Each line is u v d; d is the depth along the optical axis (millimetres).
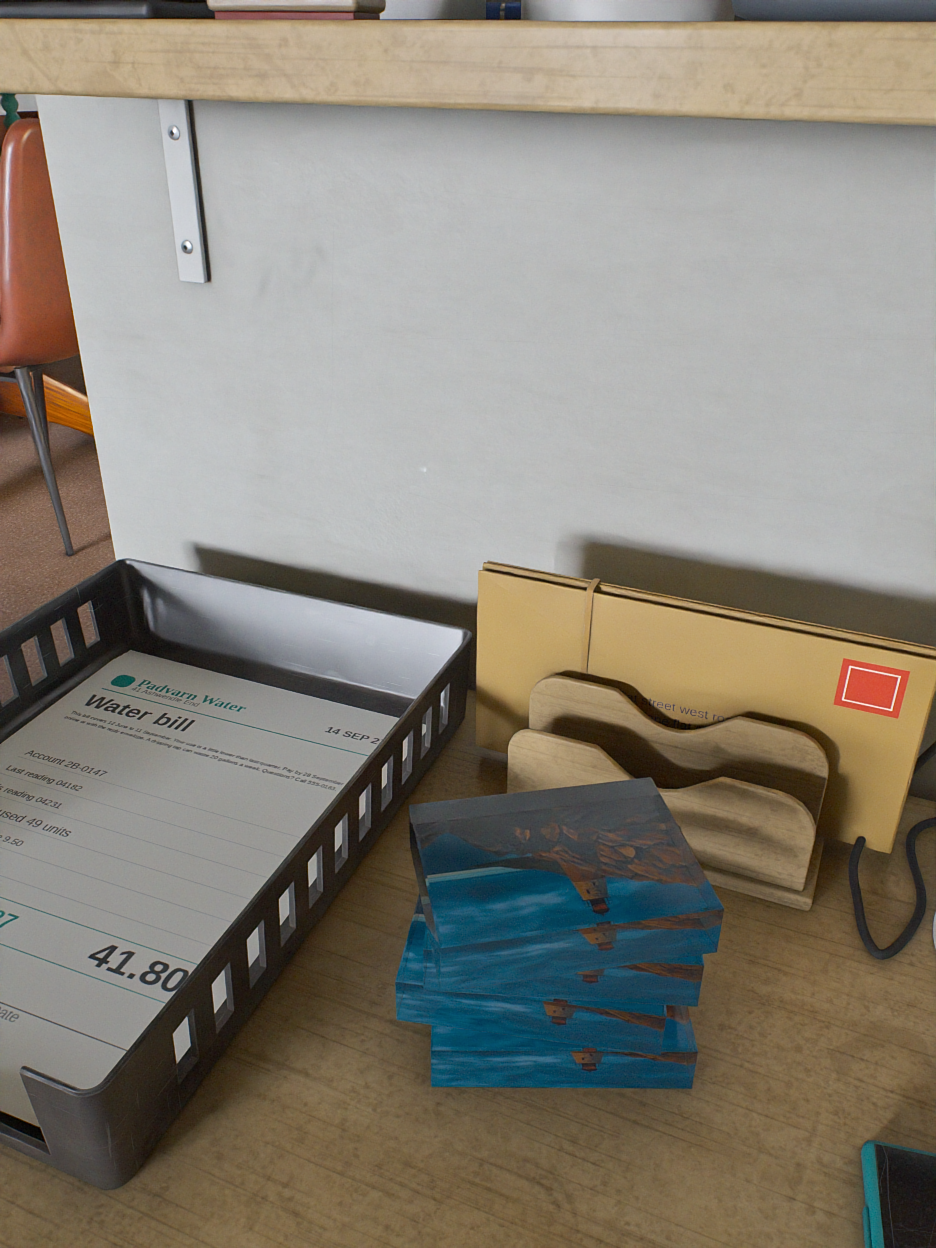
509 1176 372
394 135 530
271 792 549
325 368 608
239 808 537
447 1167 374
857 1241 352
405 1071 410
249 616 654
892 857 521
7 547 2456
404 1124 390
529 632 534
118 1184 362
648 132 483
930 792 577
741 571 562
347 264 572
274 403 634
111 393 681
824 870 512
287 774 562
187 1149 380
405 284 565
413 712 529
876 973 455
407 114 523
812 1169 375
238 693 631
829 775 502
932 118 228
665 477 555
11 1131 372
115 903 477
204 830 522
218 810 535
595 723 528
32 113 3150
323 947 465
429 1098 399
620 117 485
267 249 587
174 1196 364
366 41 269
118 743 585
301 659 652
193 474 685
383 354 588
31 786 551
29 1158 376
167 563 731
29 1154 372
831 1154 380
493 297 548
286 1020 430
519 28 253
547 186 512
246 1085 403
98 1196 364
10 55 312
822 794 494
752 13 247
